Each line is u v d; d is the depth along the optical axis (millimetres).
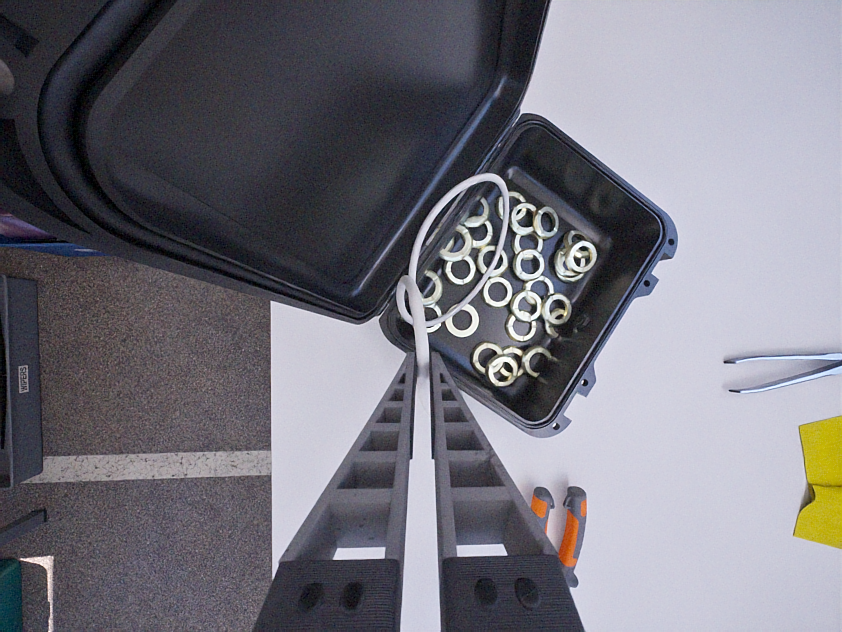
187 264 80
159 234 72
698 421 348
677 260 347
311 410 301
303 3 90
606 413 335
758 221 360
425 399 143
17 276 1019
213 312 1086
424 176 227
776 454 359
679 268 347
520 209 323
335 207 158
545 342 323
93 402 1040
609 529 334
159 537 1058
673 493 343
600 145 338
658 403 342
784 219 364
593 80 338
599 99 339
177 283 1074
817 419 366
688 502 345
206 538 1075
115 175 73
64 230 55
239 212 112
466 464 78
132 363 1055
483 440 84
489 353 318
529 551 61
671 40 350
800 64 369
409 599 309
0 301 1009
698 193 351
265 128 102
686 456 346
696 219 351
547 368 301
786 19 368
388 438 89
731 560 350
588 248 311
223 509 1082
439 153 227
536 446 326
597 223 322
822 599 364
